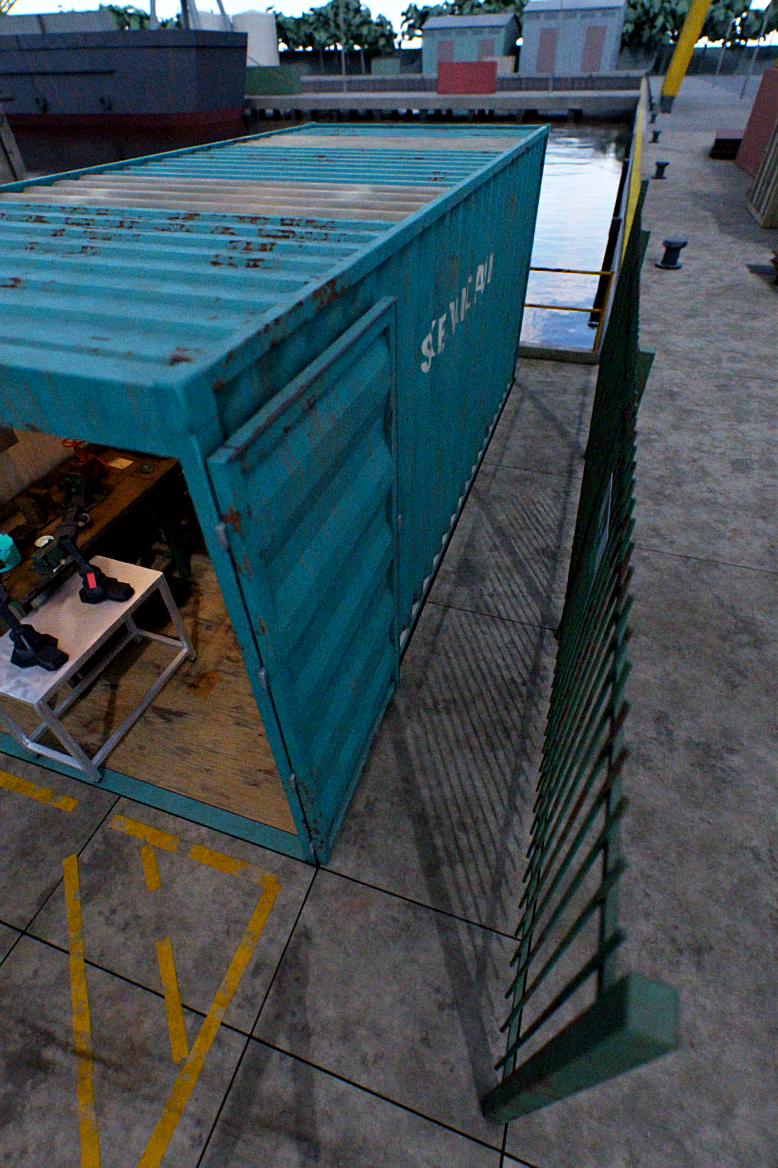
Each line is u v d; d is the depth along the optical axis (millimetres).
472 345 4033
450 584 4168
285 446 1447
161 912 2579
